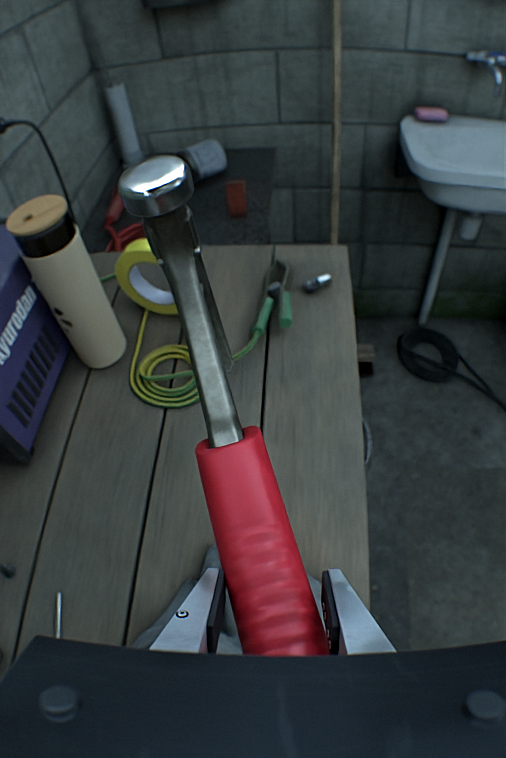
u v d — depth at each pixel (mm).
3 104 704
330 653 118
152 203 190
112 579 456
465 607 1133
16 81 728
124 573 459
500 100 1022
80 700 58
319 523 477
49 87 844
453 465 1386
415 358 1636
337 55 923
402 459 1415
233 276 707
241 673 67
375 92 1062
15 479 531
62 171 953
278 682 65
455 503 1311
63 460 552
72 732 52
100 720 55
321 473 510
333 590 133
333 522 476
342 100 1092
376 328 1731
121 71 1048
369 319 1760
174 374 584
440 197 1003
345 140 1189
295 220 1434
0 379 474
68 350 624
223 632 405
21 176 798
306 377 586
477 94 1022
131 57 1016
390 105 1087
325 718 56
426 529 1275
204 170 1066
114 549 475
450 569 1200
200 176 1074
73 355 640
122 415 575
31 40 742
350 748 50
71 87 937
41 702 55
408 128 1037
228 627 383
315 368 593
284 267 710
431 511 1305
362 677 65
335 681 64
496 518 1268
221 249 748
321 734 53
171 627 114
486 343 1651
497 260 1478
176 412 571
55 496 516
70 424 573
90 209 1115
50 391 581
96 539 483
